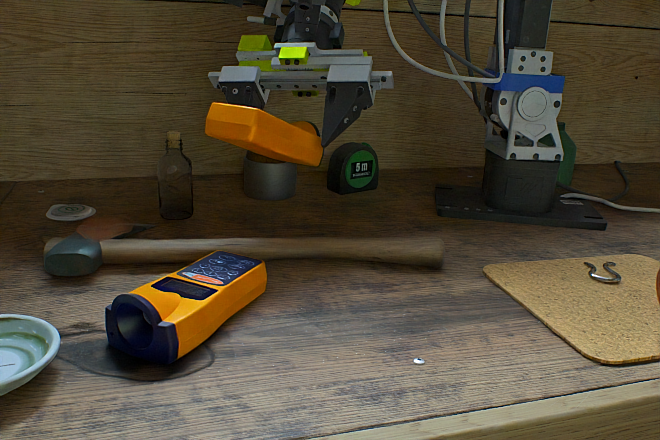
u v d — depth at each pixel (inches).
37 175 32.75
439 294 20.87
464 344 17.64
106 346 16.55
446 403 14.82
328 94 23.30
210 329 17.12
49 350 14.63
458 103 38.81
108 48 31.71
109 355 16.15
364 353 16.93
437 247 22.55
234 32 33.33
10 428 13.12
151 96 33.16
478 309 19.88
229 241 22.38
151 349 15.82
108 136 33.19
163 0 32.03
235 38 33.46
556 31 39.17
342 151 32.05
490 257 24.46
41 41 30.65
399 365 16.40
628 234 28.08
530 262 23.68
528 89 27.49
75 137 32.69
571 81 40.76
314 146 23.36
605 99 42.07
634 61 41.74
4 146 31.77
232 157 35.64
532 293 20.88
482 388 15.50
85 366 15.63
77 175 33.38
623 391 15.55
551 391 15.48
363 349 17.13
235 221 27.36
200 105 34.11
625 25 40.54
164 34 32.30
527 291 21.02
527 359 16.96
